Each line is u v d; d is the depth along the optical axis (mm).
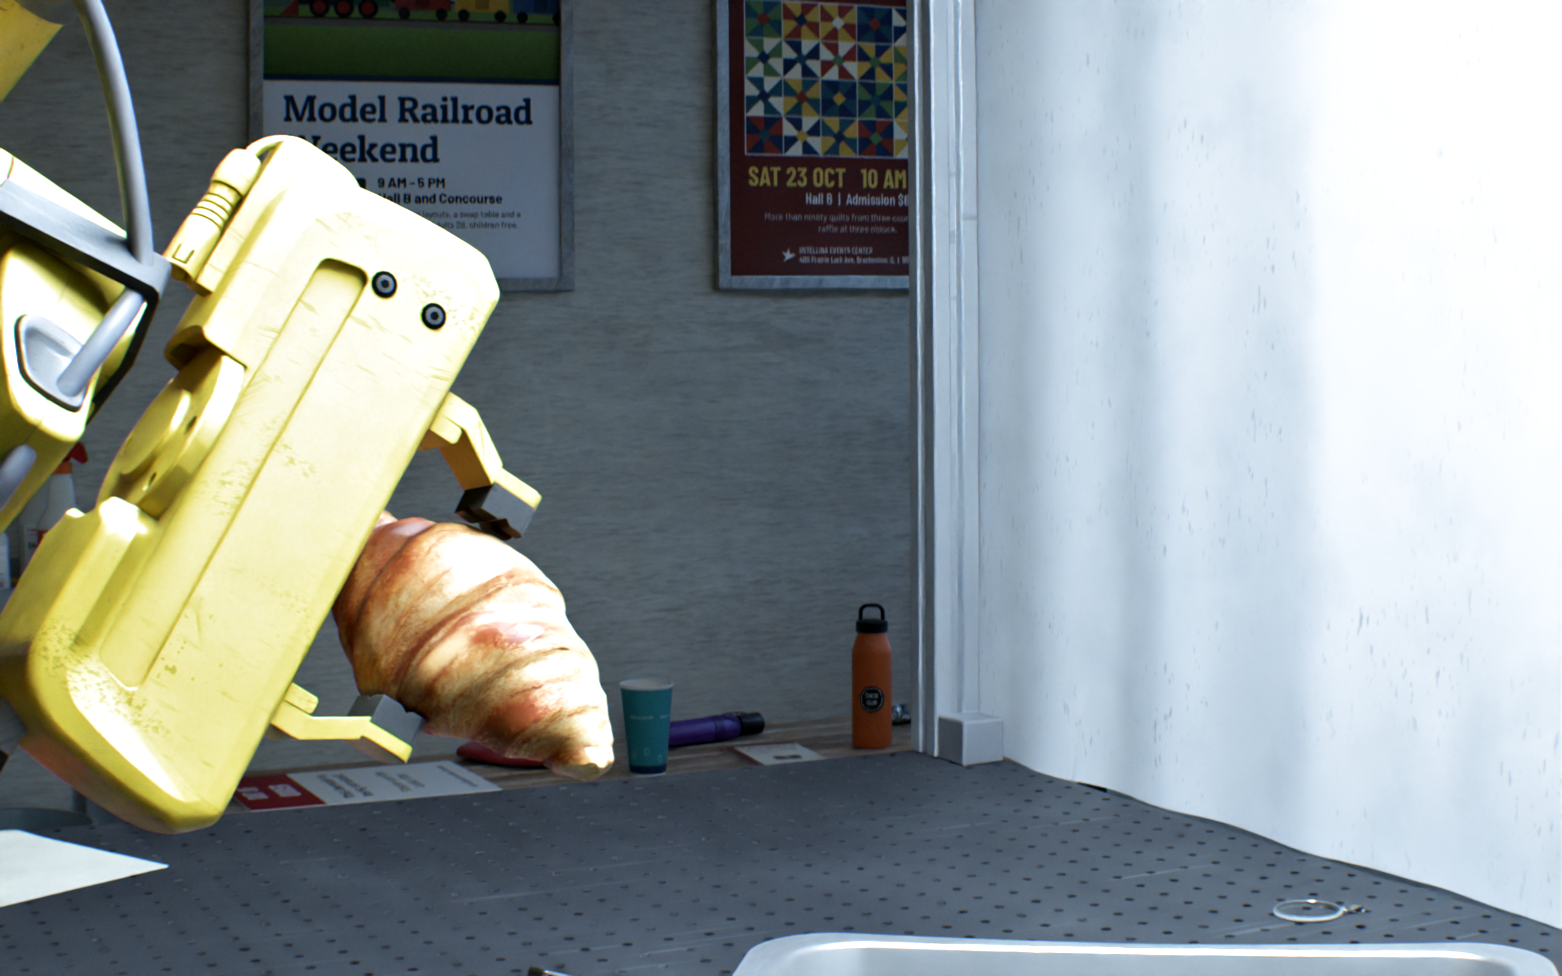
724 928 1349
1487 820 1360
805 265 4587
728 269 4500
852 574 4693
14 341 569
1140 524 1675
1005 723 1857
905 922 1358
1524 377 1318
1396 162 1413
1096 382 1720
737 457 4561
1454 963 1088
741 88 4499
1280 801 1540
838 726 4577
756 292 4555
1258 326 1547
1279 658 1537
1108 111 1689
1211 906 1380
